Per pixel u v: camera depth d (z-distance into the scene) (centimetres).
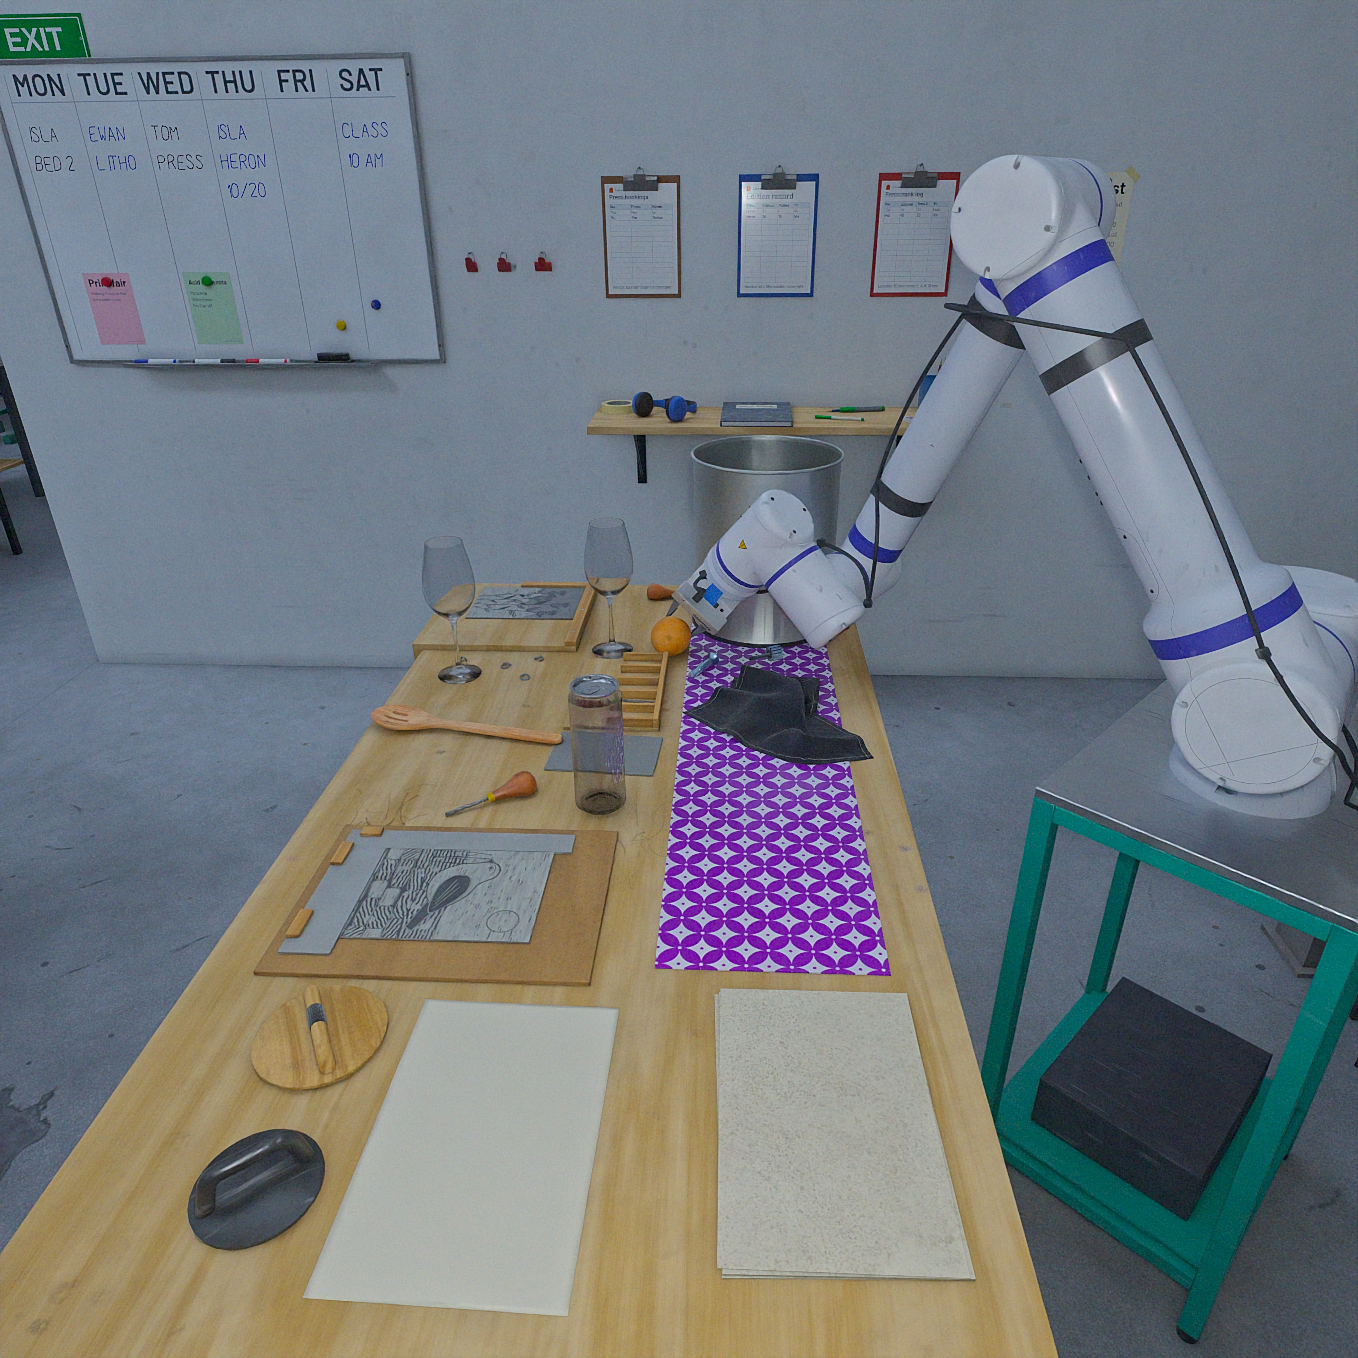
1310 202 266.9
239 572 336.2
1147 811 123.5
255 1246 70.1
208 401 309.1
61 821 264.5
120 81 267.8
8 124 274.3
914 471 134.4
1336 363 285.8
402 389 304.0
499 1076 83.5
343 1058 84.1
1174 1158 141.5
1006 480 307.0
